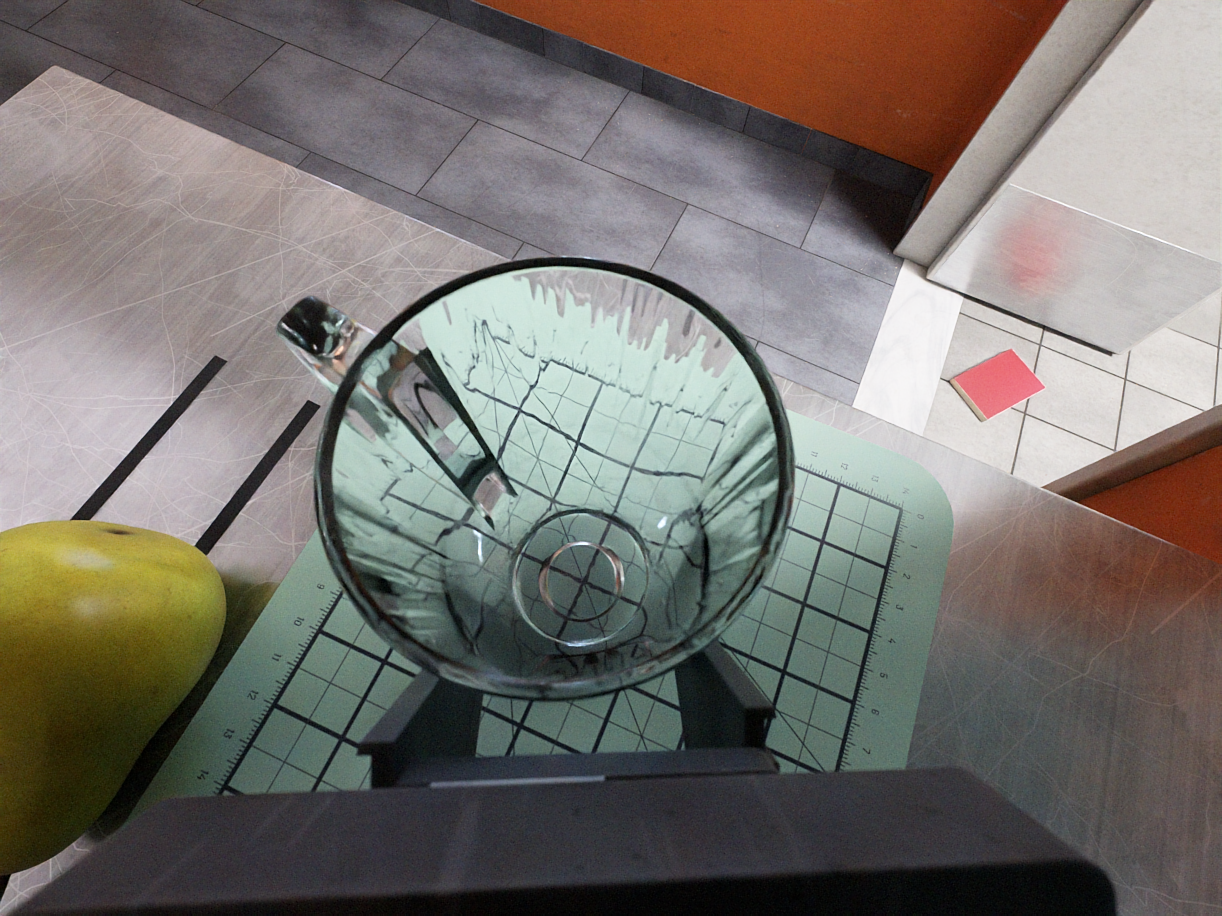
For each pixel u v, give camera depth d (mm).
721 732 102
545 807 64
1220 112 923
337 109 1527
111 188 269
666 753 84
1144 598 226
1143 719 209
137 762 186
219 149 282
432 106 1551
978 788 68
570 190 1471
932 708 206
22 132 279
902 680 206
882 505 231
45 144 277
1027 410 1309
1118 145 1018
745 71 1450
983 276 1342
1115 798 199
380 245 266
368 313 253
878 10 1227
